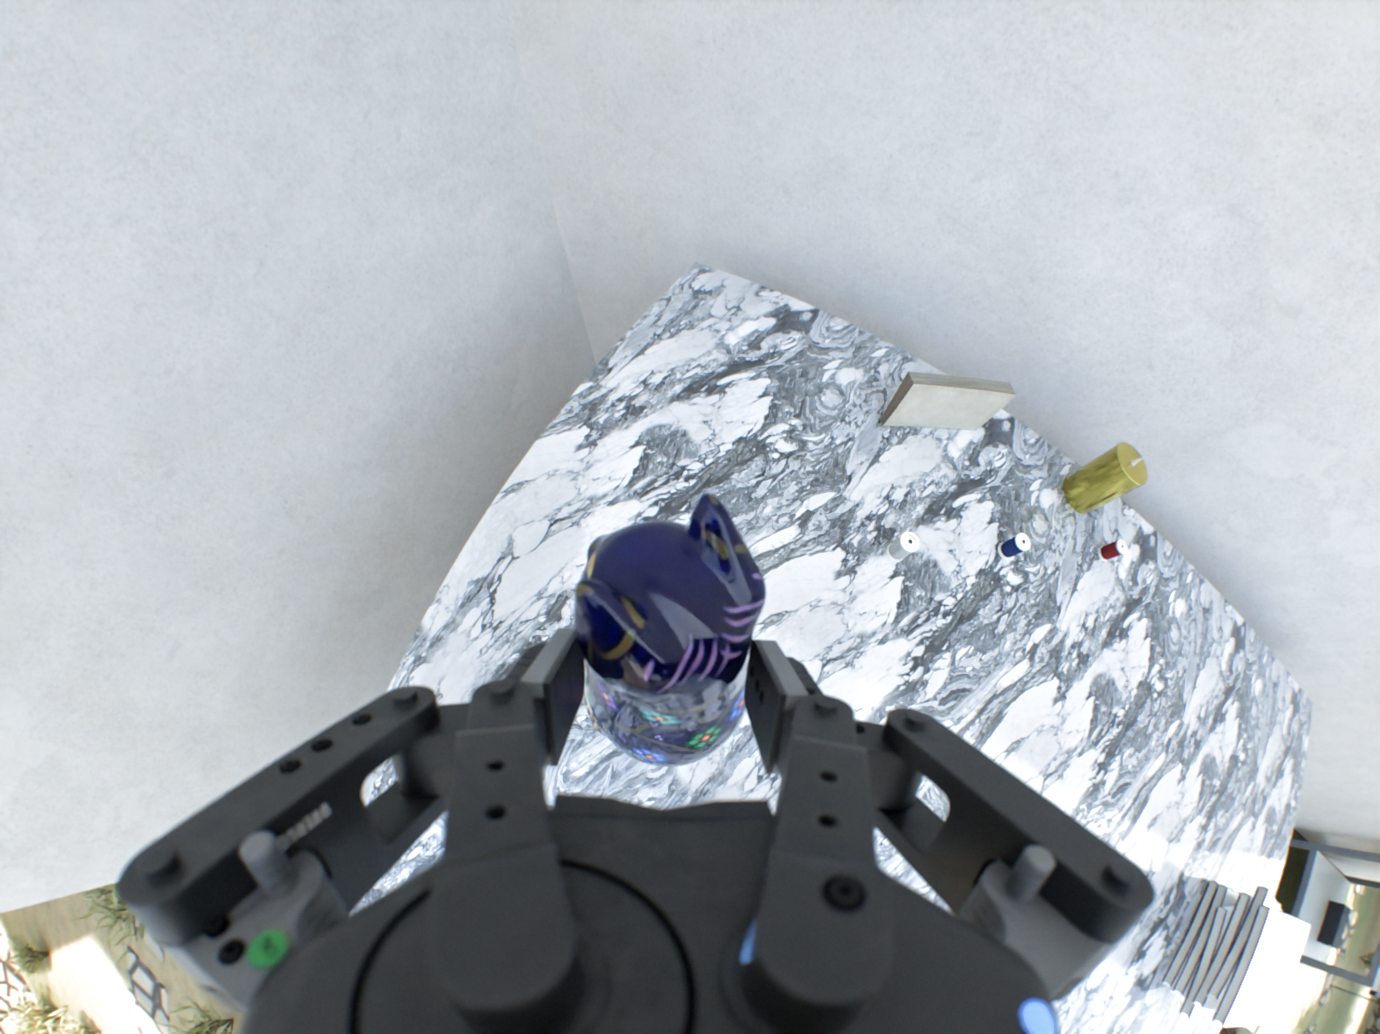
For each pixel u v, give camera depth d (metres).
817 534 0.542
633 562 0.096
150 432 0.277
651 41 0.336
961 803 0.064
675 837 0.050
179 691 0.441
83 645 0.255
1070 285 0.463
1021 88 0.253
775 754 0.097
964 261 0.529
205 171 0.163
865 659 0.520
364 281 0.475
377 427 0.684
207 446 0.371
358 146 0.307
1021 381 0.682
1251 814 0.540
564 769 0.468
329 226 0.360
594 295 0.986
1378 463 0.279
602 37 0.335
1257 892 0.409
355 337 0.526
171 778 0.441
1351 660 0.553
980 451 0.593
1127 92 0.190
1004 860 0.055
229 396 0.370
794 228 0.613
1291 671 0.749
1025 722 0.526
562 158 0.586
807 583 0.530
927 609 0.539
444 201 0.498
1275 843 0.536
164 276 0.198
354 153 0.310
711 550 0.099
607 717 0.147
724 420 0.560
